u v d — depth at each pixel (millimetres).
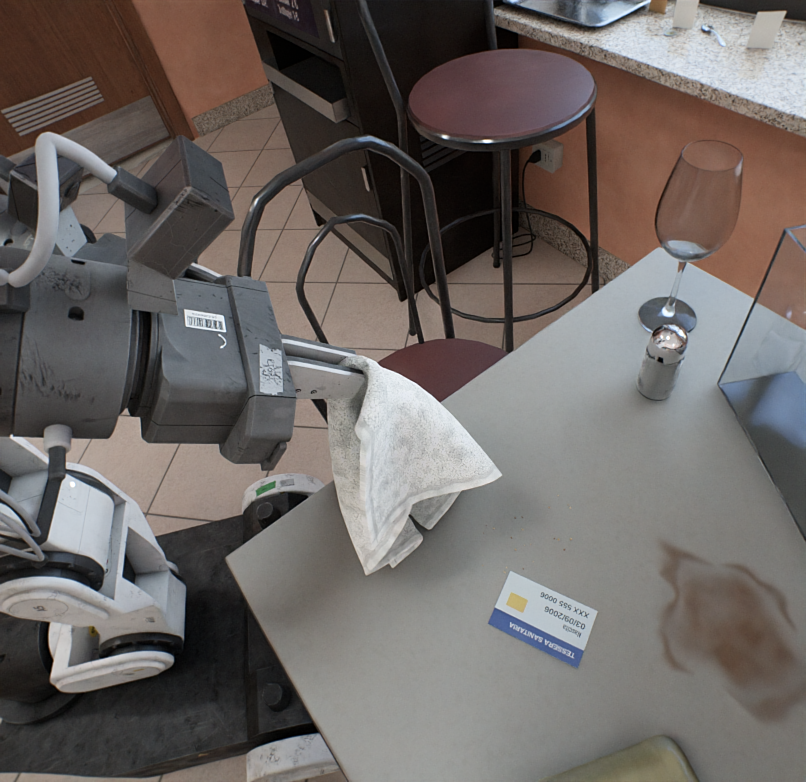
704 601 502
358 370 354
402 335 1775
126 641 943
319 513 612
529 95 1114
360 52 1274
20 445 674
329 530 598
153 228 218
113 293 251
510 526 572
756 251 1301
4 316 221
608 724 455
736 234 1322
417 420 380
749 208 1255
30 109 2427
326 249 2104
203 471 1561
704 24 1181
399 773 455
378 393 336
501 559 553
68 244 387
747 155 1189
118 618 894
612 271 1747
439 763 455
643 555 536
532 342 719
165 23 2439
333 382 345
